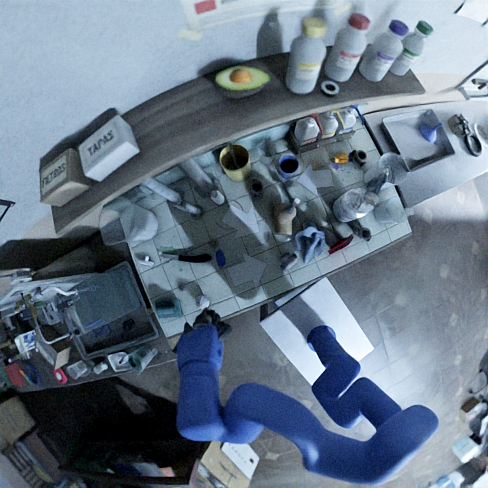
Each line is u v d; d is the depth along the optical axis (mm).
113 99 291
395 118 798
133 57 230
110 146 292
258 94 357
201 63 319
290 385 1650
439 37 344
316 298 859
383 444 230
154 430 1559
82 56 167
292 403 287
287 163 761
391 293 1707
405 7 248
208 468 1117
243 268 778
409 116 813
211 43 279
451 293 1755
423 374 1735
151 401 1566
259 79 323
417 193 817
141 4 145
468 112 855
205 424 248
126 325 758
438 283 1742
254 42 312
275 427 244
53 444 1400
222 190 777
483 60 441
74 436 1459
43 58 120
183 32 229
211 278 773
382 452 223
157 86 324
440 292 1744
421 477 1769
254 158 785
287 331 851
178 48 260
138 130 342
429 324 1735
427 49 406
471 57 431
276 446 1637
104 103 285
